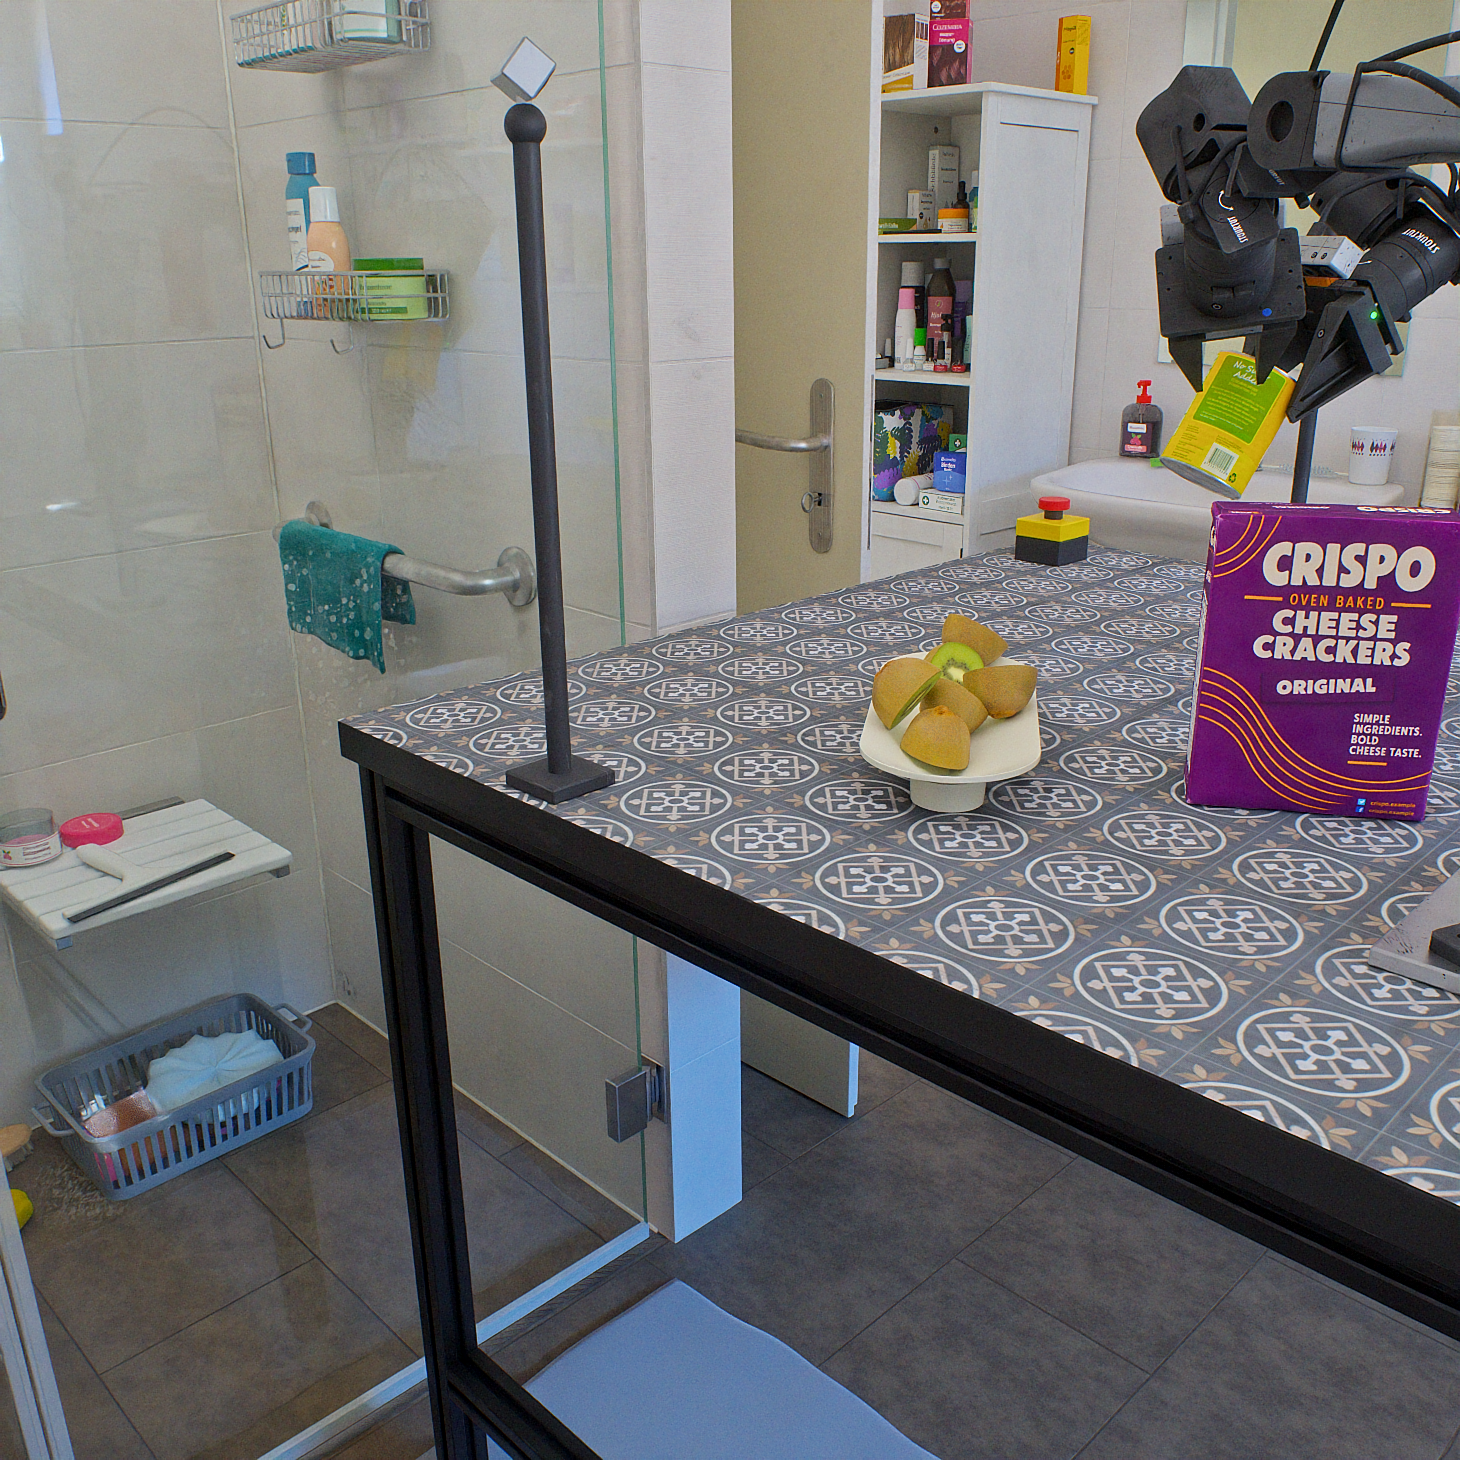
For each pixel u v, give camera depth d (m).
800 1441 1.553
